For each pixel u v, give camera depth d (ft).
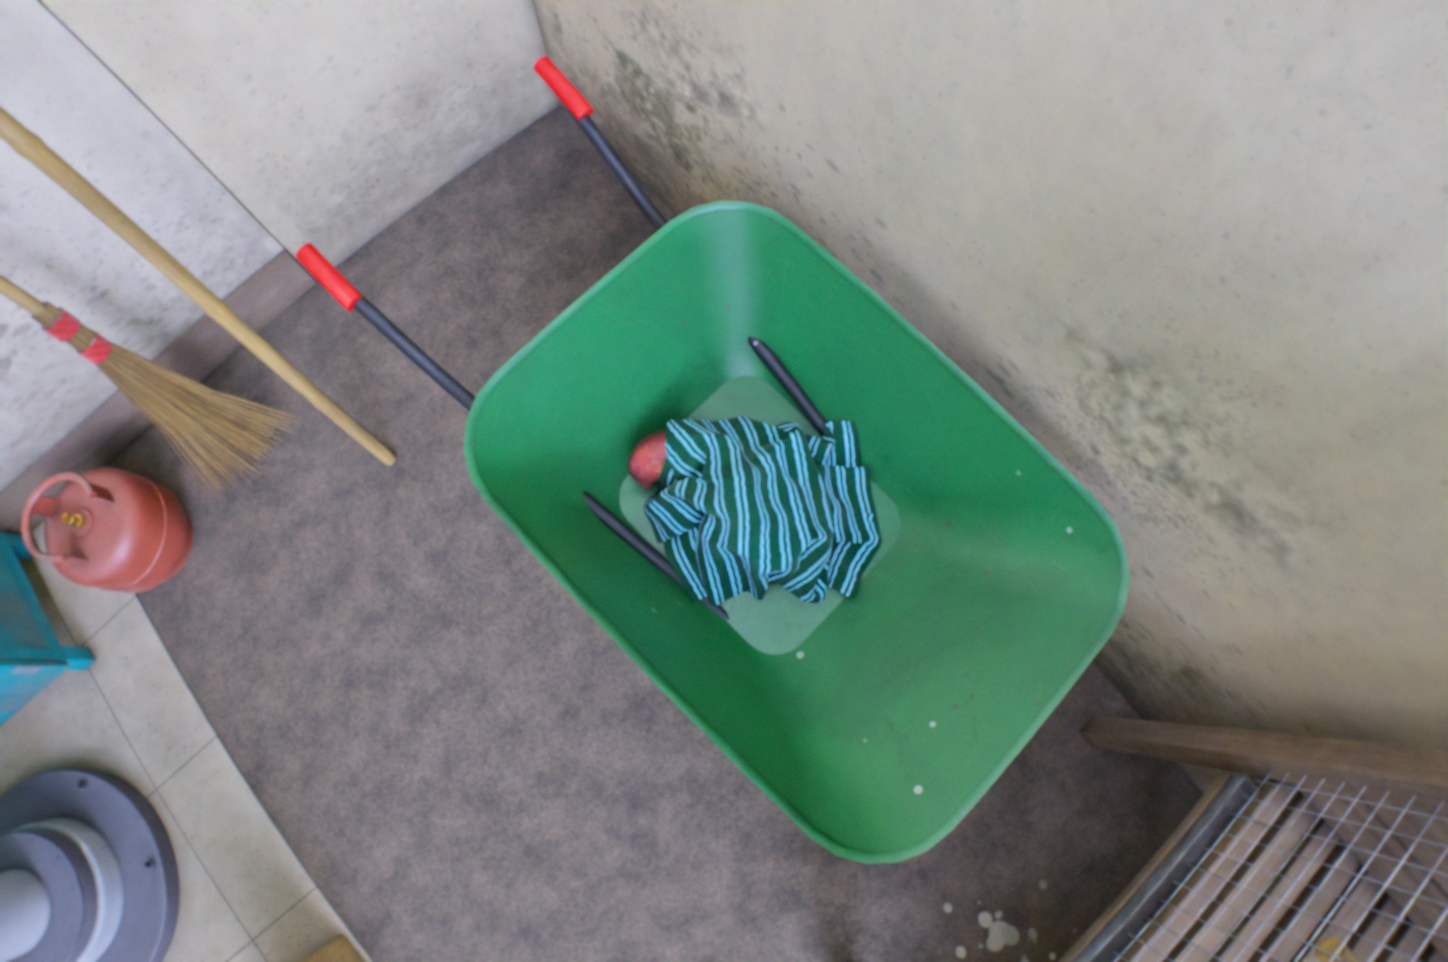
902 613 3.609
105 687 4.638
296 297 5.350
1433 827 2.223
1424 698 2.331
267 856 4.401
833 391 3.854
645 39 3.962
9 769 4.475
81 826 4.211
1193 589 3.266
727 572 3.717
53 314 3.389
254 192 4.355
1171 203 2.036
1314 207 1.645
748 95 3.581
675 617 3.492
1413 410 1.746
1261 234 1.834
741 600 3.802
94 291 3.973
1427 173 1.375
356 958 4.200
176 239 4.163
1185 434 2.668
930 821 2.844
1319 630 2.632
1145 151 1.987
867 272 3.913
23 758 4.497
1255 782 3.061
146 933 4.109
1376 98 1.366
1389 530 2.053
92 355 3.630
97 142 3.355
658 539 3.855
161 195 3.860
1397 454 1.871
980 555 3.570
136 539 4.243
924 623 3.506
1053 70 2.055
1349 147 1.477
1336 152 1.510
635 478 3.781
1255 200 1.781
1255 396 2.235
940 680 3.261
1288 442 2.225
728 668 3.459
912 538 3.844
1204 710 3.874
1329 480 2.159
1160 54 1.724
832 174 3.511
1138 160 2.031
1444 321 1.536
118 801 4.310
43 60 2.914
